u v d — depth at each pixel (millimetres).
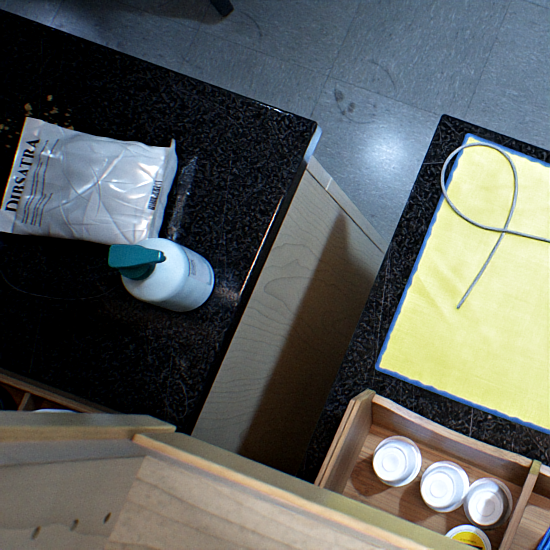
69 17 2134
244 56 2112
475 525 1018
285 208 1121
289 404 1489
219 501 451
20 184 1079
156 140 1122
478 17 2129
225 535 447
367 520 477
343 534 447
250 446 1363
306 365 1507
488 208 1101
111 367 1065
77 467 390
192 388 1060
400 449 994
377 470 990
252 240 1095
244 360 1207
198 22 2130
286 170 1113
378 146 2065
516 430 1048
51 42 1150
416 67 2104
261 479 480
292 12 2134
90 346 1070
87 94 1135
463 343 1068
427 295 1080
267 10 2135
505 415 1051
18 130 1126
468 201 1103
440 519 1021
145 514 449
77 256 1093
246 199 1106
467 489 1024
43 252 1094
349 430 932
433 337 1069
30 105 1131
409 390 1058
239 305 1084
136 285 976
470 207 1102
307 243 1293
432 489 985
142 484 452
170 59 2111
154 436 487
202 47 2117
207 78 2101
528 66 2103
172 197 1107
